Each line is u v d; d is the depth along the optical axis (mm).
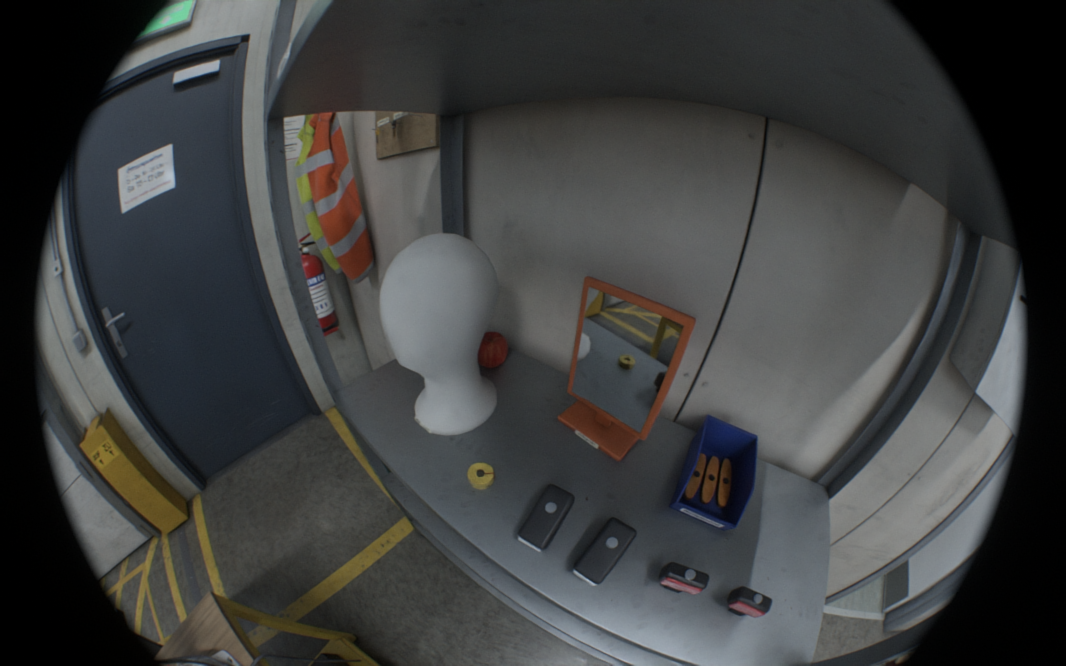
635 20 115
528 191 518
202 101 353
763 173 273
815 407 336
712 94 218
